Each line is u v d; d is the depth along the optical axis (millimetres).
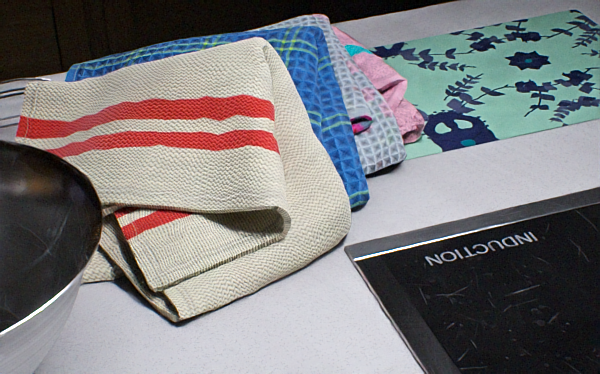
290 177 712
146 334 655
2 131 849
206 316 667
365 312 665
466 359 625
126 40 2186
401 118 801
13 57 2090
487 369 618
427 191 766
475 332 643
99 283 696
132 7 2173
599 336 637
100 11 2145
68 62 2126
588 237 713
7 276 674
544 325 646
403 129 800
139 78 758
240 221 695
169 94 734
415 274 687
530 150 804
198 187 703
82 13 2089
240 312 669
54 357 642
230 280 673
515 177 776
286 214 679
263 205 675
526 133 821
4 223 676
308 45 779
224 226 693
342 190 712
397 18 986
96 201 618
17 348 553
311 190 707
